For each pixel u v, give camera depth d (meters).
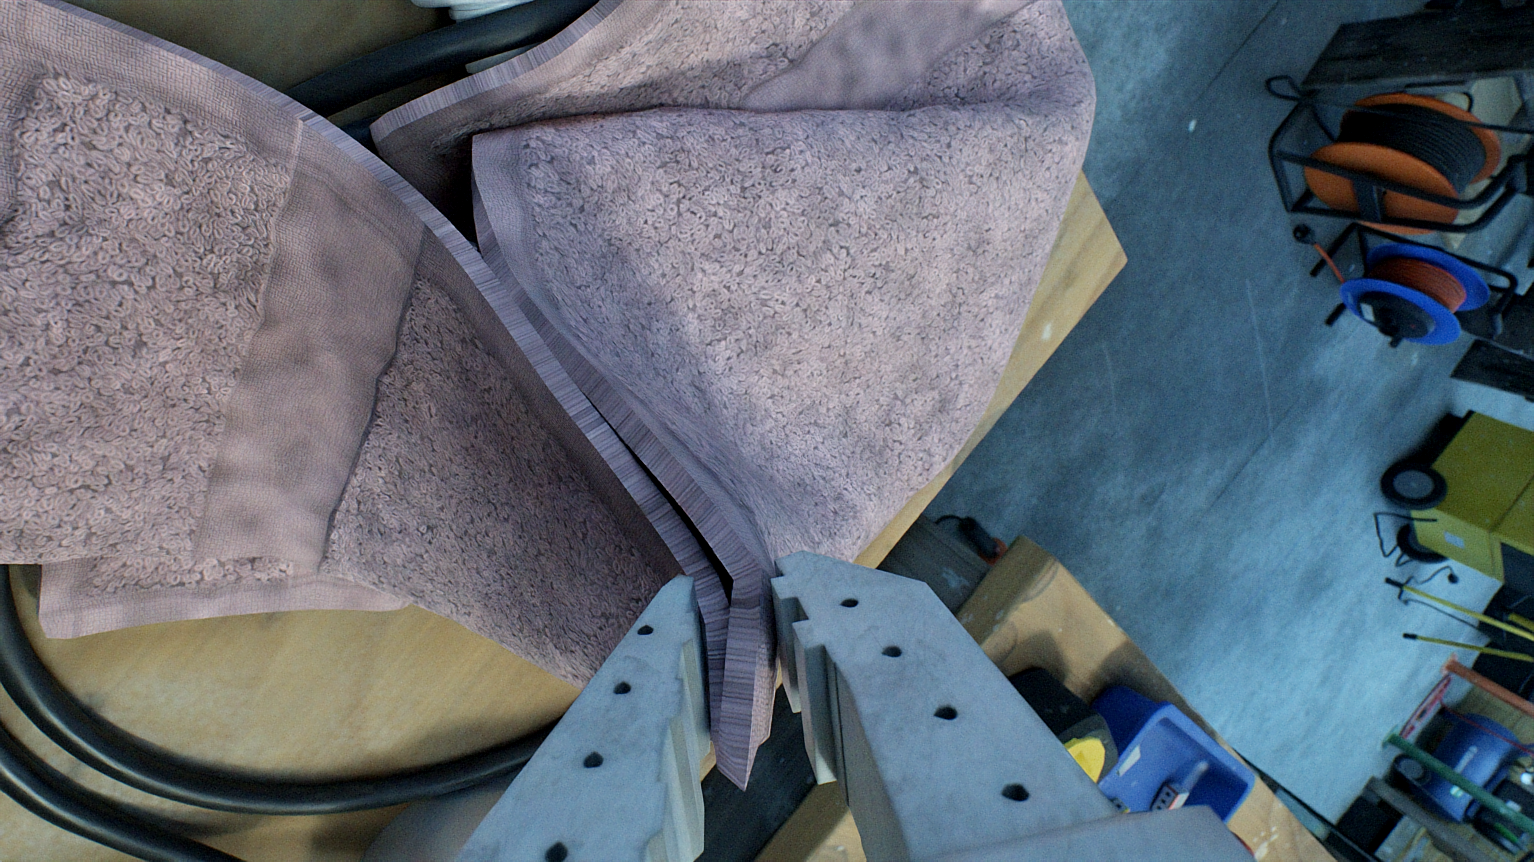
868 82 0.215
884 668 0.083
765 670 0.103
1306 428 2.487
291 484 0.184
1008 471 1.855
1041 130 0.210
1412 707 4.265
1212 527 2.434
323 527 0.189
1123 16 1.508
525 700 0.262
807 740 0.096
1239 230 1.935
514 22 0.155
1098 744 0.380
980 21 0.224
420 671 0.239
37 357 0.148
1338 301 2.290
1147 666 0.470
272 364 0.169
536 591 0.152
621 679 0.089
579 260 0.159
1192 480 2.272
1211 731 0.555
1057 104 0.219
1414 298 2.012
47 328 0.147
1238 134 1.799
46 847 0.206
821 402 0.206
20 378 0.148
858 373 0.210
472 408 0.148
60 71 0.133
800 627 0.092
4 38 0.129
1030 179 0.211
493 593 0.169
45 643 0.188
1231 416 2.243
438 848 0.241
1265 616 2.878
